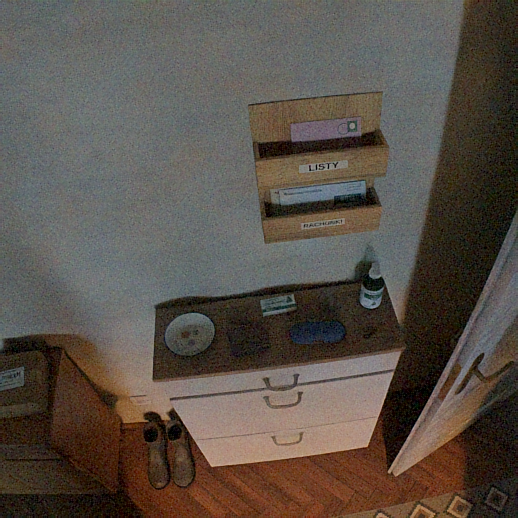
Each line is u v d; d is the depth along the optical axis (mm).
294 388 1411
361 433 1816
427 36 872
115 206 1148
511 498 1770
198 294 1449
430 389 2183
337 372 1358
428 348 1880
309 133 1019
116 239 1235
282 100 969
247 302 1435
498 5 818
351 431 1781
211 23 826
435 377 2120
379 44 883
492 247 1413
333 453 2037
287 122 1004
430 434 1559
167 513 1915
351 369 1353
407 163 1128
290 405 1410
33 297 1390
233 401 1444
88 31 806
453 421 1725
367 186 1165
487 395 1742
